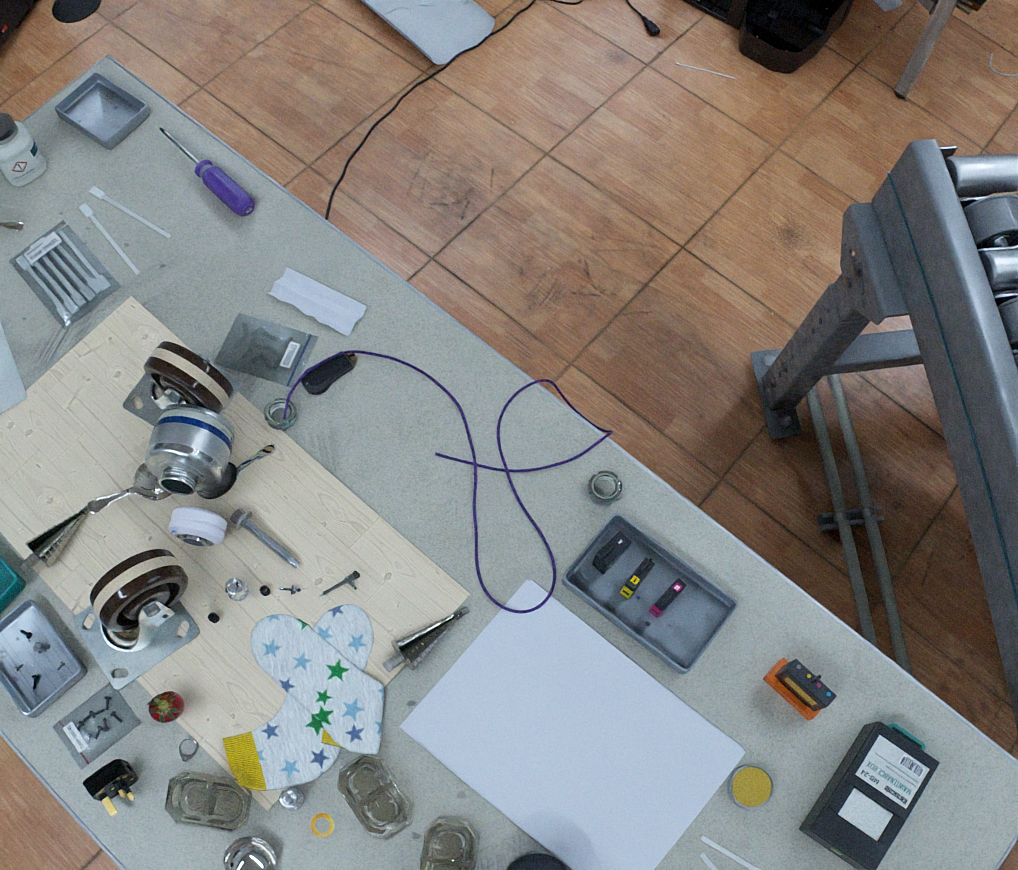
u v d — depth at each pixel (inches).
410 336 46.28
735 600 40.63
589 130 90.65
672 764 38.61
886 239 56.92
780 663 39.80
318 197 87.19
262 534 41.59
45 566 41.40
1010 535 47.00
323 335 46.24
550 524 42.75
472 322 82.32
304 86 92.43
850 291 60.02
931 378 53.69
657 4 97.62
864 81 94.18
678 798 38.07
